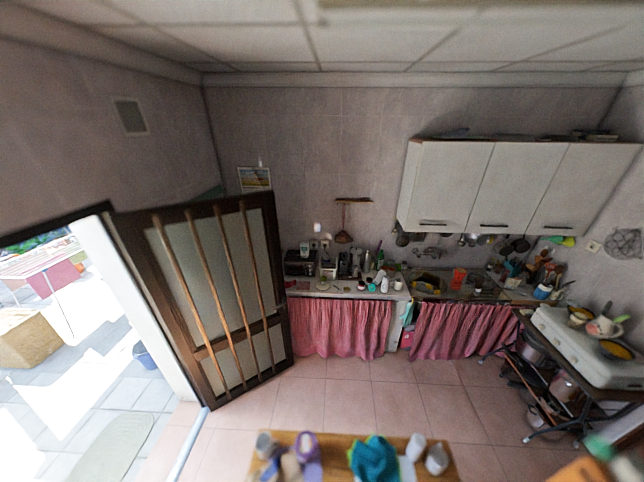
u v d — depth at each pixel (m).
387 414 1.959
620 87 1.620
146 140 1.257
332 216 2.235
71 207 0.911
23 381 2.186
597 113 1.705
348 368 2.323
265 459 1.130
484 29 0.858
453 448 1.758
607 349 1.401
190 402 2.032
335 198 2.140
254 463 1.117
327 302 2.112
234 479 1.597
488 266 2.404
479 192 1.695
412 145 1.764
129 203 1.165
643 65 1.366
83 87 0.941
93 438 1.798
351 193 2.108
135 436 1.805
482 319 2.126
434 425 1.890
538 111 1.716
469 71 1.560
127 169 1.148
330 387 2.155
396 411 1.980
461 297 2.051
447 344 2.332
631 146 1.493
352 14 0.747
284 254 2.492
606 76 1.549
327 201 2.159
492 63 1.346
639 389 1.389
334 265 2.206
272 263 1.655
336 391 2.124
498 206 1.742
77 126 0.923
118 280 1.333
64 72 0.875
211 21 0.807
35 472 1.622
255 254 1.559
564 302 1.973
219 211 1.254
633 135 1.544
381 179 2.030
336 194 2.120
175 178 1.490
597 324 1.522
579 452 1.741
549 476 1.622
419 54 1.178
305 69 1.537
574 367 1.539
